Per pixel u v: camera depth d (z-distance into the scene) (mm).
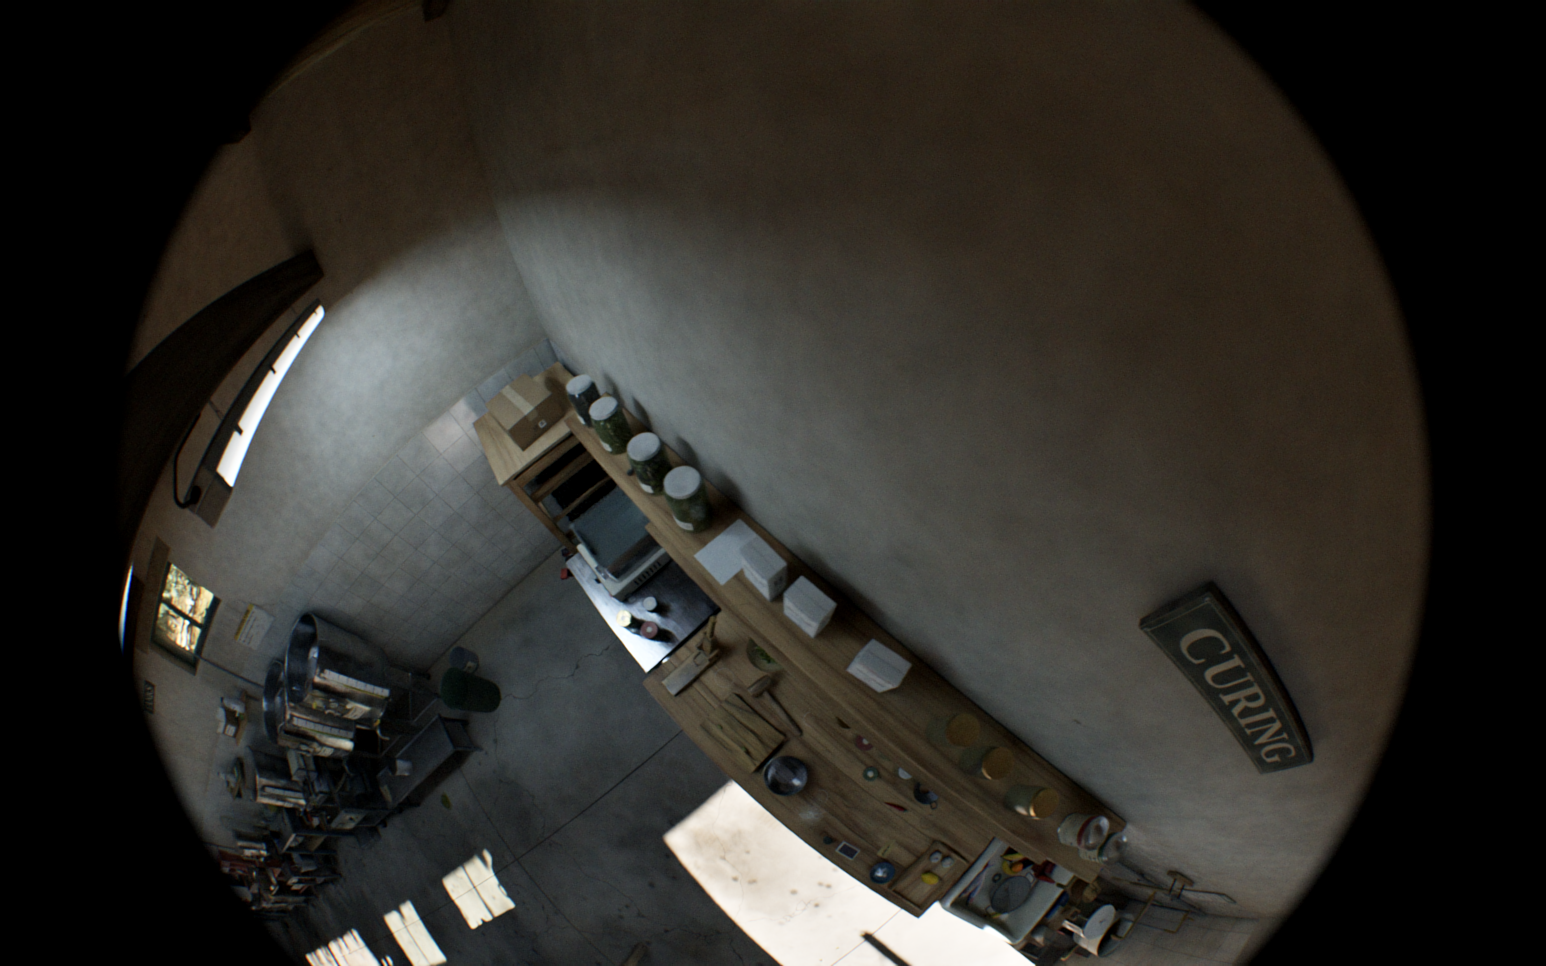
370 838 1131
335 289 699
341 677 1078
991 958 1012
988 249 248
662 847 1726
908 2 95
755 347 596
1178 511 233
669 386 973
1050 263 215
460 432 1692
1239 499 165
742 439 859
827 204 324
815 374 538
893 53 149
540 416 1491
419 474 1587
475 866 1397
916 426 462
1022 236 217
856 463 610
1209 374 152
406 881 1062
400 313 1055
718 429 921
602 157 476
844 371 491
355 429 1130
